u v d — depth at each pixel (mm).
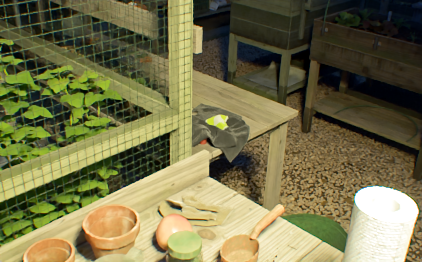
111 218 1014
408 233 717
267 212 1169
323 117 3647
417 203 2721
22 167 1063
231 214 1158
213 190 1243
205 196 1219
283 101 3419
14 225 1275
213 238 1081
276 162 1895
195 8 5324
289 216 1953
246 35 3447
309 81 3217
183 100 1317
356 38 2875
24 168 1060
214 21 5809
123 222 1015
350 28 2882
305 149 3208
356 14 3328
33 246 923
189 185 1254
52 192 1357
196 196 1218
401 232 707
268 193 1982
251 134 1646
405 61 2710
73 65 1656
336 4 3471
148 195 1154
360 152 3179
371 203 737
